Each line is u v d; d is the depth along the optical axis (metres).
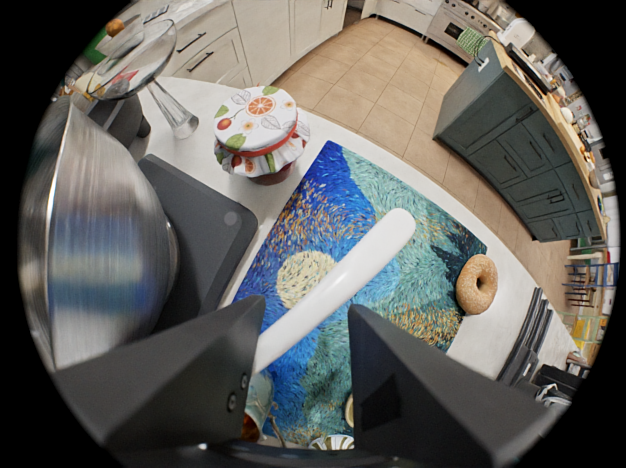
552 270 1.303
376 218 0.225
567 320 1.283
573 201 0.563
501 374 0.207
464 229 0.234
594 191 0.391
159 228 0.112
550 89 0.336
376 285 0.217
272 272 0.211
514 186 1.006
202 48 0.479
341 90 1.274
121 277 0.064
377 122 1.258
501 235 1.250
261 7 0.501
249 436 0.110
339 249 0.218
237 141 0.126
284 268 0.212
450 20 0.936
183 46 0.394
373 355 0.057
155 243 0.102
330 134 0.234
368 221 0.224
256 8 0.488
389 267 0.220
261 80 1.027
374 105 1.277
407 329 0.214
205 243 0.177
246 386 0.064
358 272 0.096
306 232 0.218
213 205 0.182
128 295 0.068
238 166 0.141
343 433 0.192
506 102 0.562
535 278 1.254
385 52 1.394
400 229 0.112
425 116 1.307
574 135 0.365
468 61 1.336
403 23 1.394
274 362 0.200
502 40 0.411
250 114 0.130
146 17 0.270
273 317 0.206
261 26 0.629
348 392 0.200
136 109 0.157
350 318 0.097
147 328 0.094
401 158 1.237
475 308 0.197
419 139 1.270
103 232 0.053
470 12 0.684
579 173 0.401
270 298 0.208
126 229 0.070
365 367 0.062
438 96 1.362
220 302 0.205
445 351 0.213
